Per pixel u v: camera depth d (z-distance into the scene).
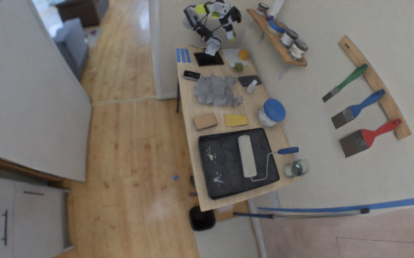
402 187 0.243
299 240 0.686
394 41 0.239
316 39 0.541
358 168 0.415
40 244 0.516
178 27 0.964
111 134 1.386
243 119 0.795
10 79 0.414
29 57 0.532
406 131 0.239
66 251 0.787
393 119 0.279
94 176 1.172
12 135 0.429
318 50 0.547
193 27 0.775
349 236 0.397
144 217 1.120
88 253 0.846
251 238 1.178
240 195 0.625
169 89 1.574
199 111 0.780
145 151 1.386
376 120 0.345
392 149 0.289
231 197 0.615
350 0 0.333
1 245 0.280
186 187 1.312
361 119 0.403
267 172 0.627
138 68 1.824
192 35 1.051
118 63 1.809
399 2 0.186
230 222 1.226
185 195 1.277
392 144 0.290
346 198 0.453
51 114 0.773
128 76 1.740
